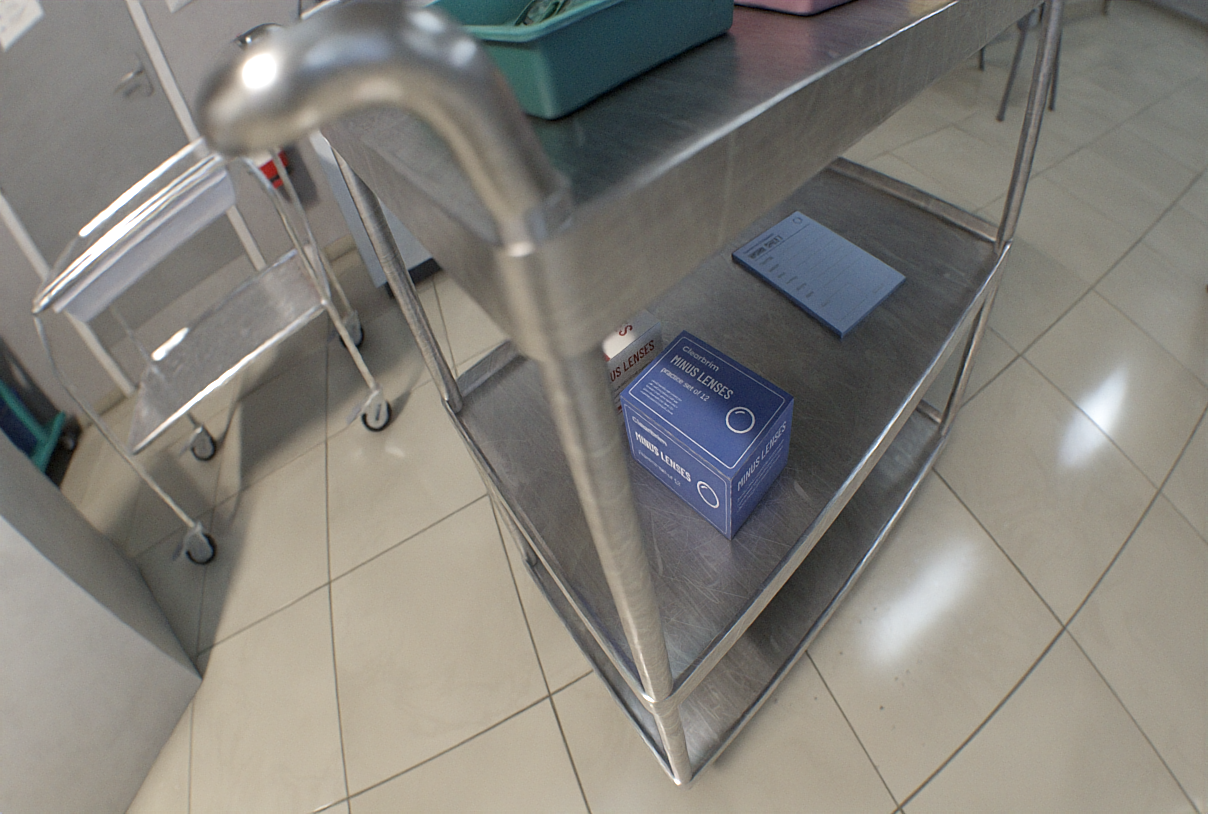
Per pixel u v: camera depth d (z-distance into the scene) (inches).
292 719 37.57
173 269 73.90
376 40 3.79
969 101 79.91
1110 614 28.50
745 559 18.46
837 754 29.45
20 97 47.67
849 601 35.40
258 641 42.74
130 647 33.87
